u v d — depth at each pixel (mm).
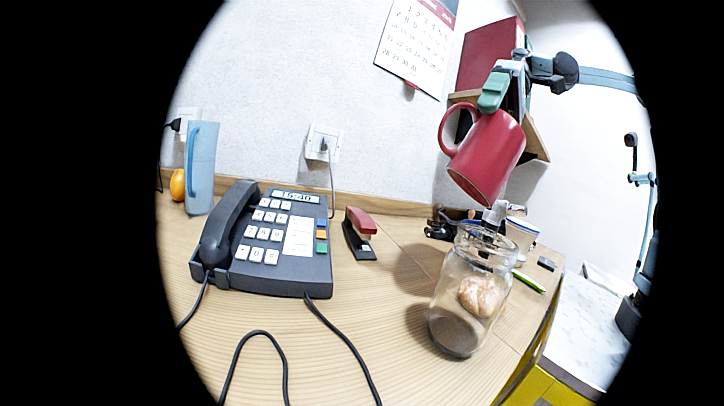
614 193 518
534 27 841
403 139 611
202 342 52
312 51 364
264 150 370
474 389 119
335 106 454
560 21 626
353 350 136
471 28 643
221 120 266
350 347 139
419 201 725
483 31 530
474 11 623
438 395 113
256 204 245
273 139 378
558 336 141
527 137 704
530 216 994
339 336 148
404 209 654
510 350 168
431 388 119
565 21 587
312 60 374
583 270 527
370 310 198
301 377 93
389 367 133
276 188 290
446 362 149
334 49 397
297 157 431
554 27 691
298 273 173
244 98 294
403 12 456
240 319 105
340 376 110
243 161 338
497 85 192
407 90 567
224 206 151
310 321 150
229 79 245
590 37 451
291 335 125
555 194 856
